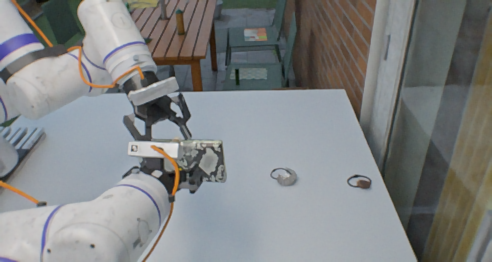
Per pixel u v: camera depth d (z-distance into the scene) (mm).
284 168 1240
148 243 550
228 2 6044
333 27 2049
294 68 3831
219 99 1631
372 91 1535
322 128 1421
